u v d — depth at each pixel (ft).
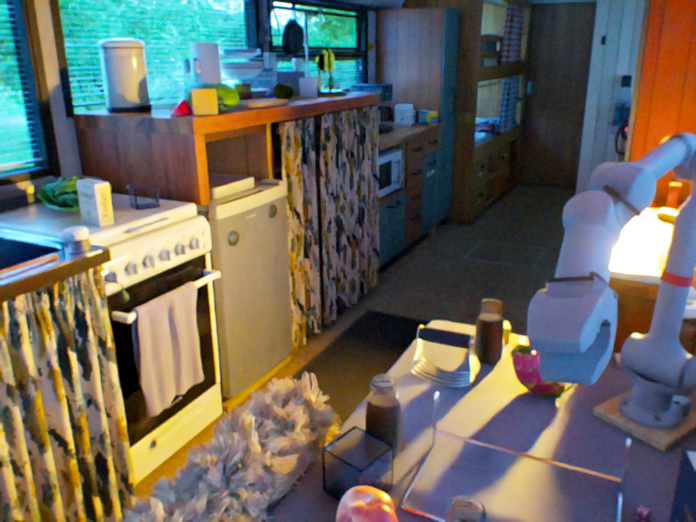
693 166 3.133
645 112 6.646
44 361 4.977
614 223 2.667
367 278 11.894
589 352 2.360
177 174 7.037
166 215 6.539
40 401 4.919
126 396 6.212
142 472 6.579
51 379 5.025
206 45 8.751
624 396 3.677
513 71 19.166
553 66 20.624
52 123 7.281
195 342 6.684
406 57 14.916
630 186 2.669
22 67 7.048
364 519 2.515
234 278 7.642
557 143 21.264
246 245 7.758
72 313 5.183
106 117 7.283
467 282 12.588
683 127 6.522
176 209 6.692
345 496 2.673
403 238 13.616
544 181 21.829
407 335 10.177
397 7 15.920
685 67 6.359
